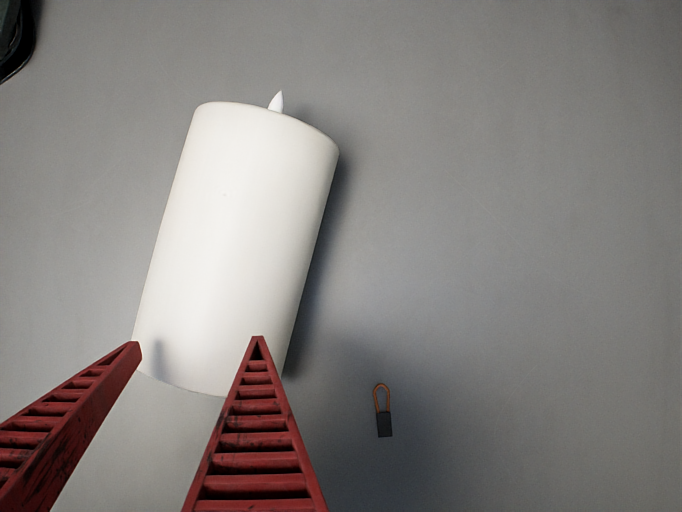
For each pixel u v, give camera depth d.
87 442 0.145
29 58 0.294
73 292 0.283
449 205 0.280
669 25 0.283
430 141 0.282
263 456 0.118
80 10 0.296
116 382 0.169
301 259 0.228
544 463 0.268
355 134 0.284
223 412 0.138
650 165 0.277
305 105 0.286
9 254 0.287
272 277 0.215
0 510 0.100
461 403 0.272
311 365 0.276
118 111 0.290
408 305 0.277
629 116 0.280
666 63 0.281
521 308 0.274
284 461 0.117
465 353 0.274
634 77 0.281
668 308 0.271
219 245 0.206
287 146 0.213
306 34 0.289
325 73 0.287
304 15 0.290
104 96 0.291
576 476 0.267
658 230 0.275
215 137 0.212
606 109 0.280
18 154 0.291
